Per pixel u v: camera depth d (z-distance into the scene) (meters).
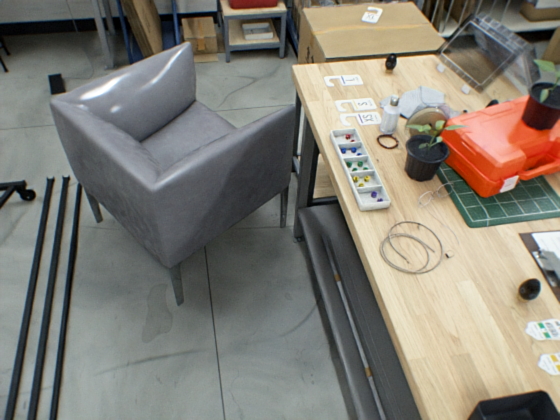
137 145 1.771
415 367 0.982
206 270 2.219
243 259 2.267
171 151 2.010
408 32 1.909
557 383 0.968
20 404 1.793
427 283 1.121
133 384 1.854
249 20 3.597
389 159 1.410
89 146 1.747
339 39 1.854
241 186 1.881
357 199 1.277
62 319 2.004
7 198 2.332
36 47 3.483
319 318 2.068
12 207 2.445
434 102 1.594
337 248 2.047
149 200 1.586
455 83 1.689
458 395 0.946
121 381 1.861
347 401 1.833
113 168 1.676
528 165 1.353
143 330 2.007
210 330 2.016
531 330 1.044
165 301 2.103
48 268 2.202
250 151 1.798
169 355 1.937
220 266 2.236
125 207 1.791
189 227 1.781
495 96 1.642
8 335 1.976
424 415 0.939
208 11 3.717
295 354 1.955
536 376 0.977
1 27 3.525
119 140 1.726
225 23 3.201
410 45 1.840
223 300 2.114
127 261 2.240
